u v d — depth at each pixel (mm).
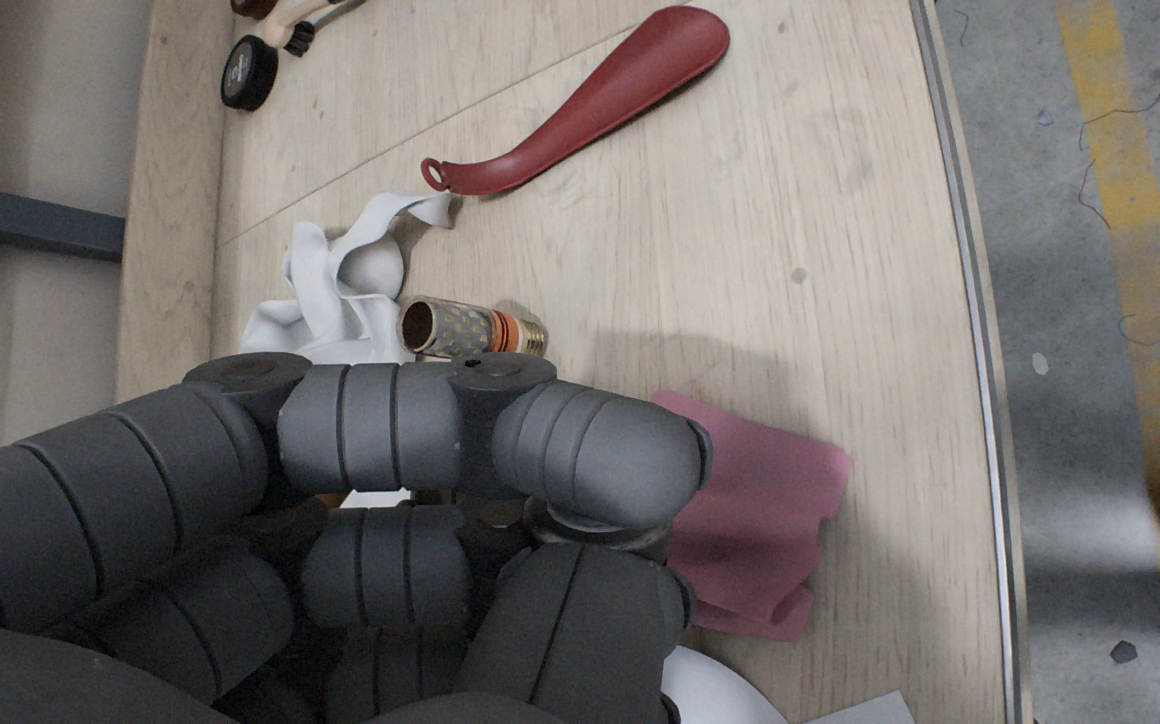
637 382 351
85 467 103
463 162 443
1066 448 944
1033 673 943
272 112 619
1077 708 902
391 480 143
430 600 152
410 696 163
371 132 511
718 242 328
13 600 89
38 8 586
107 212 630
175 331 626
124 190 645
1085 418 931
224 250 654
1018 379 992
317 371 143
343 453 138
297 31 574
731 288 323
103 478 104
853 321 287
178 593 127
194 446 119
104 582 105
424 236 461
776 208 311
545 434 135
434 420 140
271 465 138
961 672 249
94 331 611
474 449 145
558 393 140
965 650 249
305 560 149
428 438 140
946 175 272
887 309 278
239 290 625
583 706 102
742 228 321
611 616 124
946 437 261
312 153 563
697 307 333
